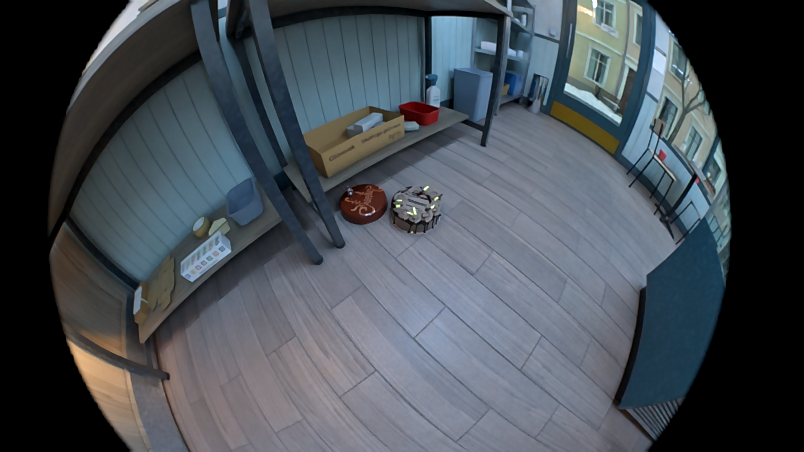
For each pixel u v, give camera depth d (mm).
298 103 792
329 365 502
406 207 754
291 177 824
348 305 626
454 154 1116
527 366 431
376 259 728
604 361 327
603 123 1134
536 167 1029
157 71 174
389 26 761
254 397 403
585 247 654
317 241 795
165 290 467
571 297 536
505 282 625
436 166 1047
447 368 478
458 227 789
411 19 785
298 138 402
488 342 509
